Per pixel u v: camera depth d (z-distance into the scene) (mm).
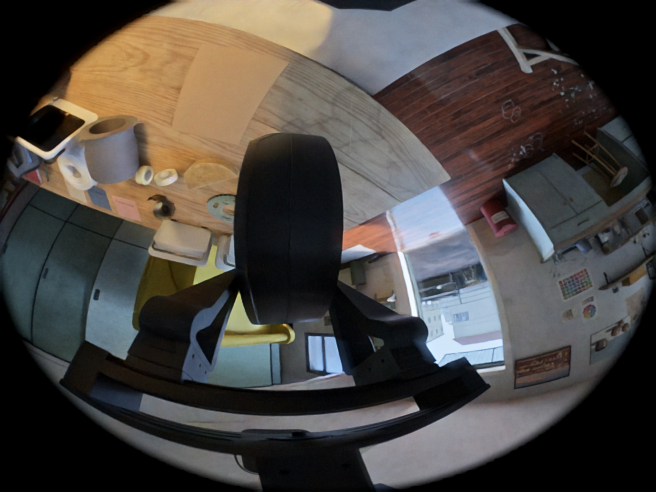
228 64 147
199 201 460
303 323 3486
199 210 498
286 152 92
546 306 929
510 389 656
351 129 297
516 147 868
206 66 139
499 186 1311
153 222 533
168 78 137
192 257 508
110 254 1150
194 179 350
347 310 93
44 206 573
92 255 1002
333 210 89
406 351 57
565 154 733
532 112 535
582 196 570
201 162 317
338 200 90
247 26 98
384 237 2205
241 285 82
